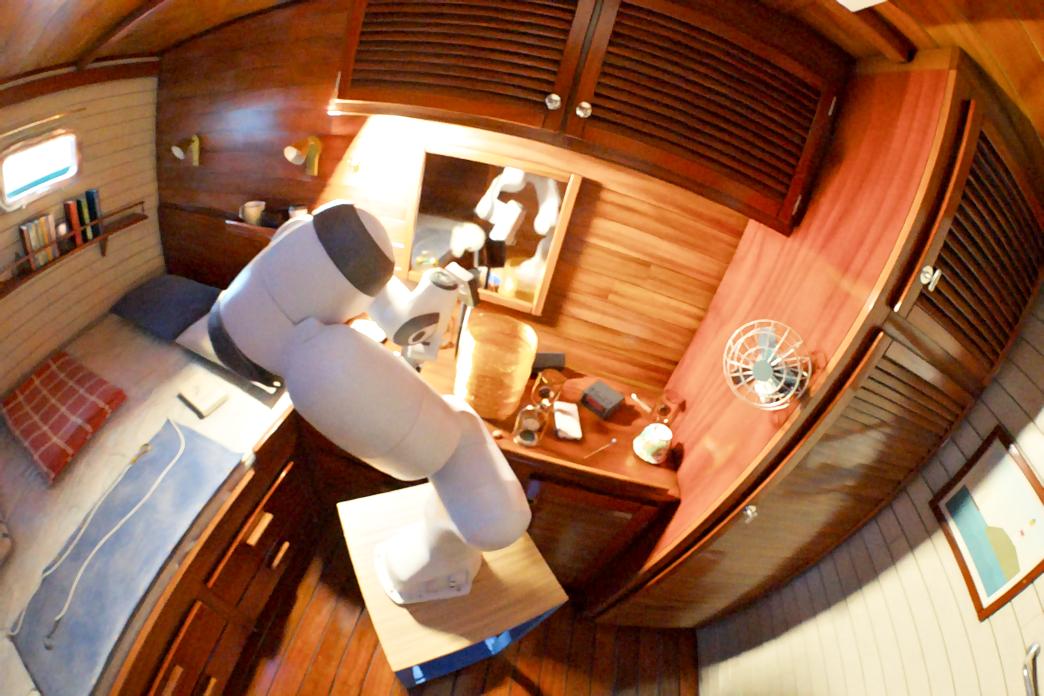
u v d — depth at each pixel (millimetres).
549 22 556
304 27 762
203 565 631
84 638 233
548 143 724
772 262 787
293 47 804
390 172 1045
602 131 674
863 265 466
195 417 883
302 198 1125
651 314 1178
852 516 706
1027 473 239
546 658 1163
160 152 1033
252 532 850
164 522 592
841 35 379
